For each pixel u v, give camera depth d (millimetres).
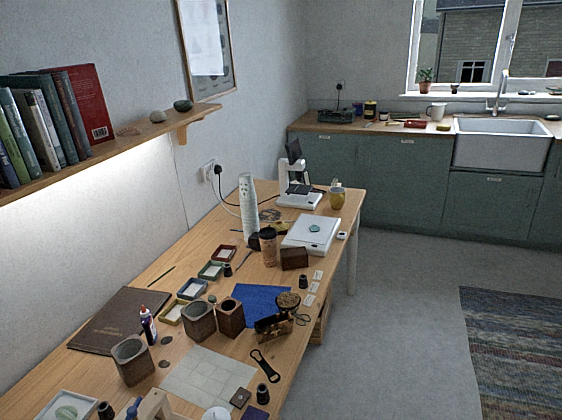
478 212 2754
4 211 1014
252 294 1372
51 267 1167
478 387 1797
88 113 1122
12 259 1049
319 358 2002
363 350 2034
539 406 1692
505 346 2001
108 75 1290
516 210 2651
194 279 1446
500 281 2484
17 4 985
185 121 1415
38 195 1100
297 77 3143
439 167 2707
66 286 1227
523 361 1910
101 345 1172
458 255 2772
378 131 2732
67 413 972
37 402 1019
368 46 3073
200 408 977
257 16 2312
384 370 1913
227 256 1600
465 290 2418
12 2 973
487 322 2161
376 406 1739
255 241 1596
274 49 2619
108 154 1083
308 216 1810
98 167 1295
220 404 983
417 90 3243
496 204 2682
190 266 1556
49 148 928
